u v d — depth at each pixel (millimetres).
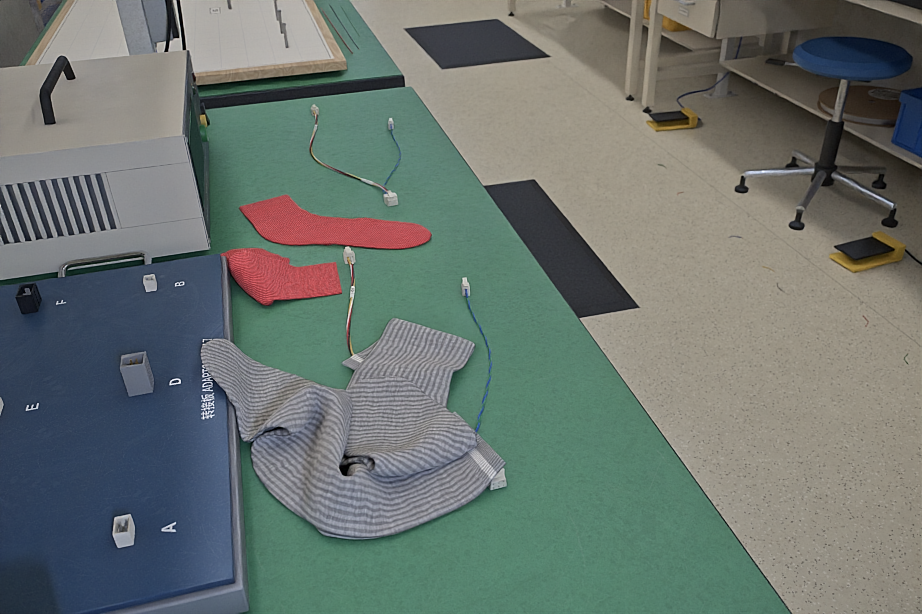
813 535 1516
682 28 3841
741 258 2396
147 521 560
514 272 899
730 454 1704
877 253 2305
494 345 783
